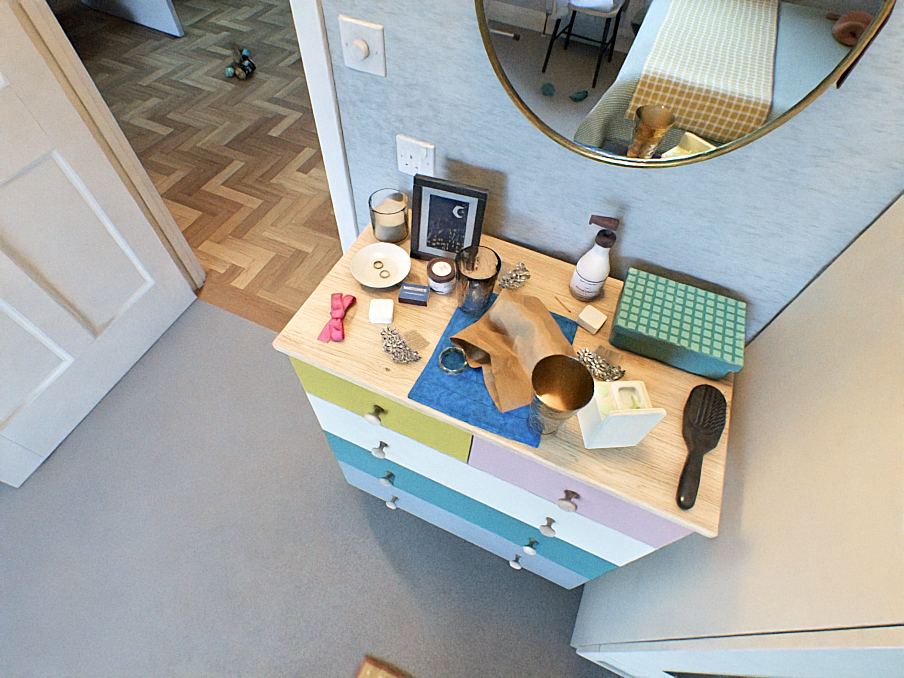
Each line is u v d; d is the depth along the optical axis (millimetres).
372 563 1500
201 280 2086
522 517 1055
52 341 1511
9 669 1303
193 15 3594
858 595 473
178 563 1472
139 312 1792
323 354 838
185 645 1354
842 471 562
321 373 890
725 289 909
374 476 1332
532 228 991
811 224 750
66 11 3524
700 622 743
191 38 3388
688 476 726
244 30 3498
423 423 869
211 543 1510
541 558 1259
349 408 977
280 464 1666
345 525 1561
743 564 688
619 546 937
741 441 837
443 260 922
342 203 1156
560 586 1490
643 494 724
